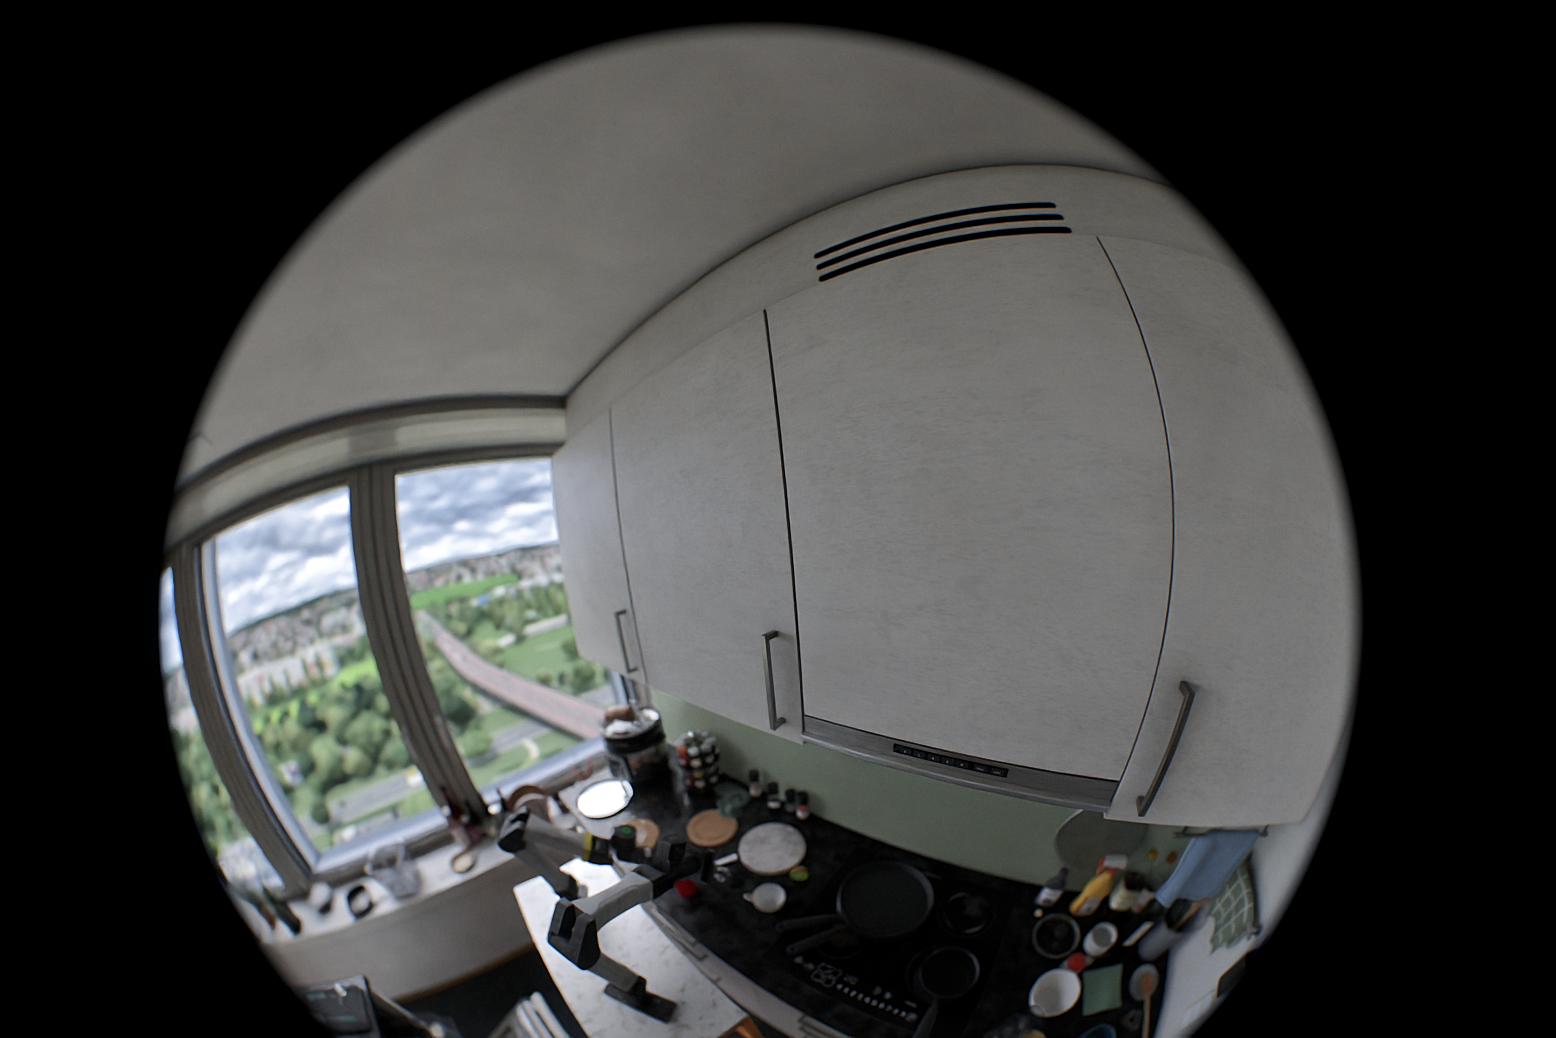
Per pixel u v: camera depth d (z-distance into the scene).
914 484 0.461
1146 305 0.141
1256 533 0.130
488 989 0.799
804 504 0.588
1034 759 0.424
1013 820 0.746
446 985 0.682
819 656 0.649
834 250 0.416
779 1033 0.844
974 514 0.418
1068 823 0.633
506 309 0.502
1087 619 0.345
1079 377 0.264
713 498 0.719
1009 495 0.380
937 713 0.522
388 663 1.025
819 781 1.190
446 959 0.766
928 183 0.243
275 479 0.391
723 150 0.216
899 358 0.411
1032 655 0.407
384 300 0.235
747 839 1.133
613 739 1.390
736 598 0.749
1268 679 0.128
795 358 0.514
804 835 1.144
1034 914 0.600
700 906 0.870
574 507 1.186
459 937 0.877
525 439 1.365
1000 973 0.471
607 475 0.979
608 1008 0.490
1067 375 0.274
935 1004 0.421
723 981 0.911
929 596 0.491
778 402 0.561
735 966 0.662
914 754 0.561
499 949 1.027
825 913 0.814
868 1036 0.413
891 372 0.427
